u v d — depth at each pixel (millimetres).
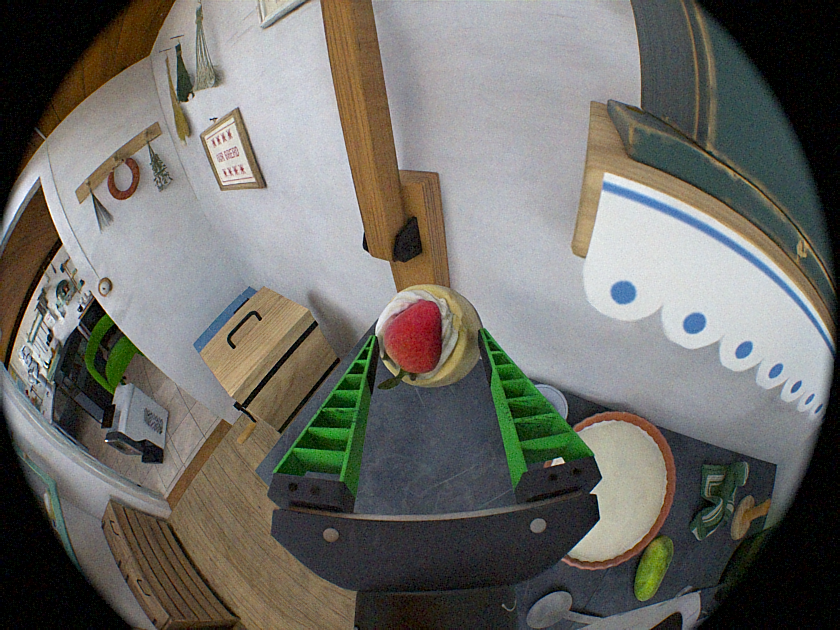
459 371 198
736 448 233
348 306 747
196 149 608
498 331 478
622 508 277
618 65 117
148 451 1205
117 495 584
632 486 296
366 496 410
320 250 619
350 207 457
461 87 224
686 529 198
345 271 624
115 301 666
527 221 306
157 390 1658
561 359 433
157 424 1338
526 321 423
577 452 102
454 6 145
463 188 321
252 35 232
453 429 475
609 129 65
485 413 485
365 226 321
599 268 52
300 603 692
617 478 316
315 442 129
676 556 167
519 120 222
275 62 275
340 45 165
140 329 811
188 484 1119
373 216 303
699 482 251
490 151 267
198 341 1056
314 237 593
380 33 200
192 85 370
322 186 454
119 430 900
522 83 189
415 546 69
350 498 102
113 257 613
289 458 110
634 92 128
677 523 220
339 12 135
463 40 177
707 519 168
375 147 243
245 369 544
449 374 191
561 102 183
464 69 205
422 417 500
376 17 181
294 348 630
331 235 551
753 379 168
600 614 158
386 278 554
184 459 1241
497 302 431
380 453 462
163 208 770
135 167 537
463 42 179
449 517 87
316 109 328
